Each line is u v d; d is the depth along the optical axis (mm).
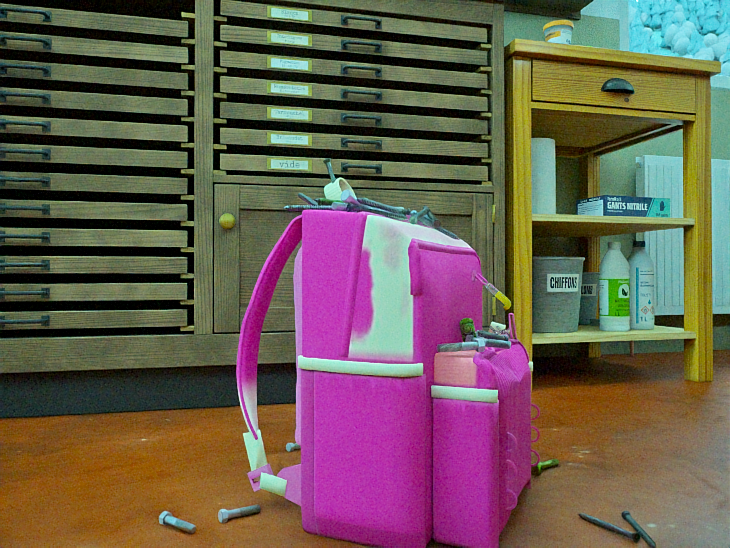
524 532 673
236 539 656
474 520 615
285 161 1330
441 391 630
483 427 611
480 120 1449
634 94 1576
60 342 1210
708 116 1637
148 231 1258
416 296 623
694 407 1310
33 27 1226
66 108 1221
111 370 1266
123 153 1247
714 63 1610
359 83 1417
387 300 635
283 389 1356
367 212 665
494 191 1453
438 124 1422
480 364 624
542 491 802
